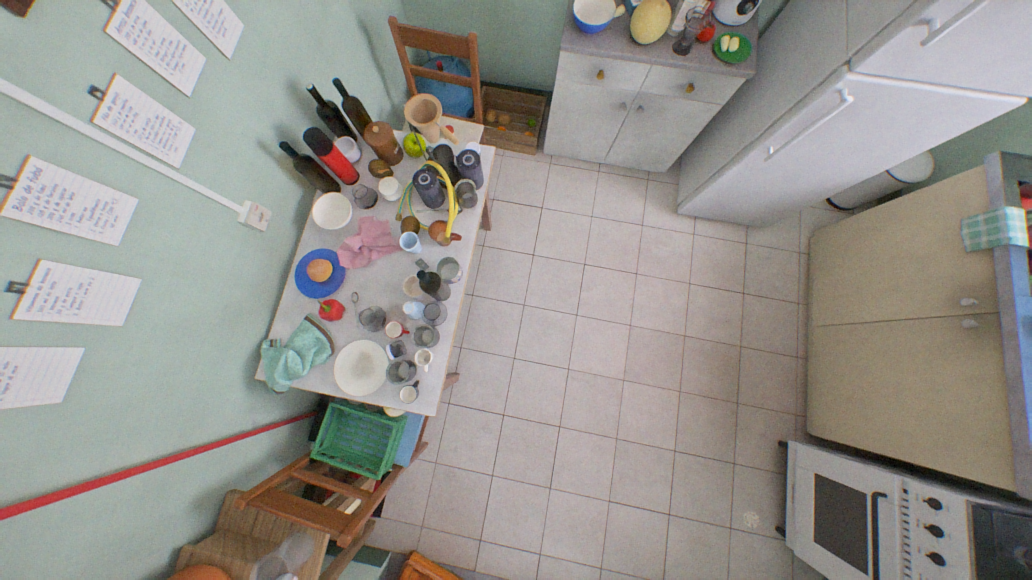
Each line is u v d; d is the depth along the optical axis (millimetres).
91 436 745
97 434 756
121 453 813
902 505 1190
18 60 549
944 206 1330
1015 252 1103
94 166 666
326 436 1343
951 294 1257
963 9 758
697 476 1764
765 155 1393
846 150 1283
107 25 643
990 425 1095
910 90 1008
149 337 826
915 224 1419
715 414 1824
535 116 2196
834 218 2037
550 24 1682
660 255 2010
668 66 1312
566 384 1871
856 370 1546
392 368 1096
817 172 1432
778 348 1888
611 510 1739
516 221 2071
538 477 1777
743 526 1714
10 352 596
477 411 1850
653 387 1858
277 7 1009
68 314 664
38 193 594
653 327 1924
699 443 1796
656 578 1674
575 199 2093
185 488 1005
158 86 747
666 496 1748
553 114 1719
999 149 1543
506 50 1878
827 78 1081
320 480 1175
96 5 626
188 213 863
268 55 1009
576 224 2060
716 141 1697
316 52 1201
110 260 720
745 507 1731
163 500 943
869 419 1454
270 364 1152
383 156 1250
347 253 1246
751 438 1796
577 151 1980
